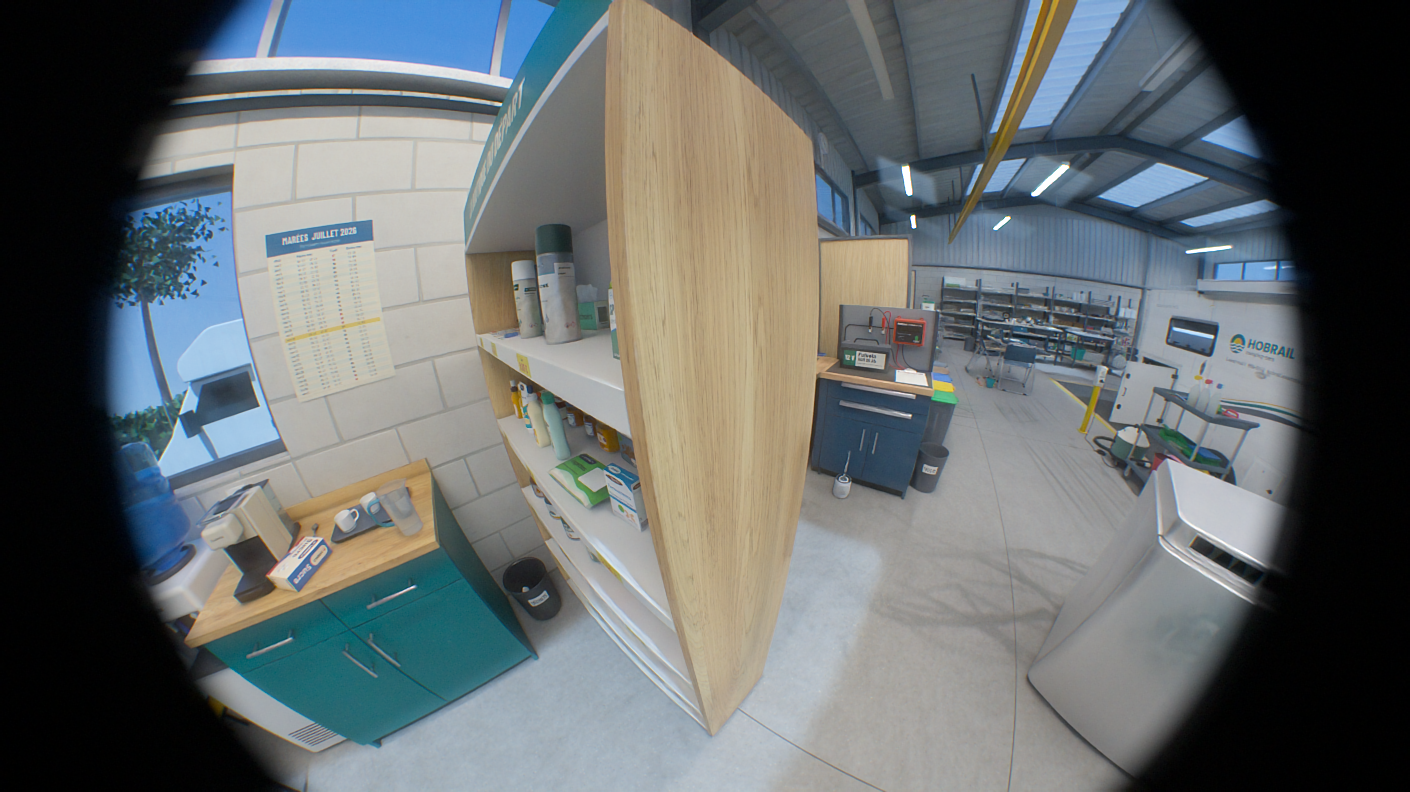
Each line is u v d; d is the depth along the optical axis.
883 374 1.780
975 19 1.016
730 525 0.299
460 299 0.903
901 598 1.030
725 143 0.198
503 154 0.302
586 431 0.768
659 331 0.181
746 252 0.242
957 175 4.784
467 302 0.927
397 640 0.412
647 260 0.165
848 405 1.836
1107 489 1.049
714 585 0.300
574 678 0.772
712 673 0.377
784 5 1.410
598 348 0.372
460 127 0.706
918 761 0.339
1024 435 2.107
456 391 0.939
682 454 0.217
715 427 0.245
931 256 7.644
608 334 0.504
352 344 0.604
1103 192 2.765
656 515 0.210
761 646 0.609
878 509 1.686
